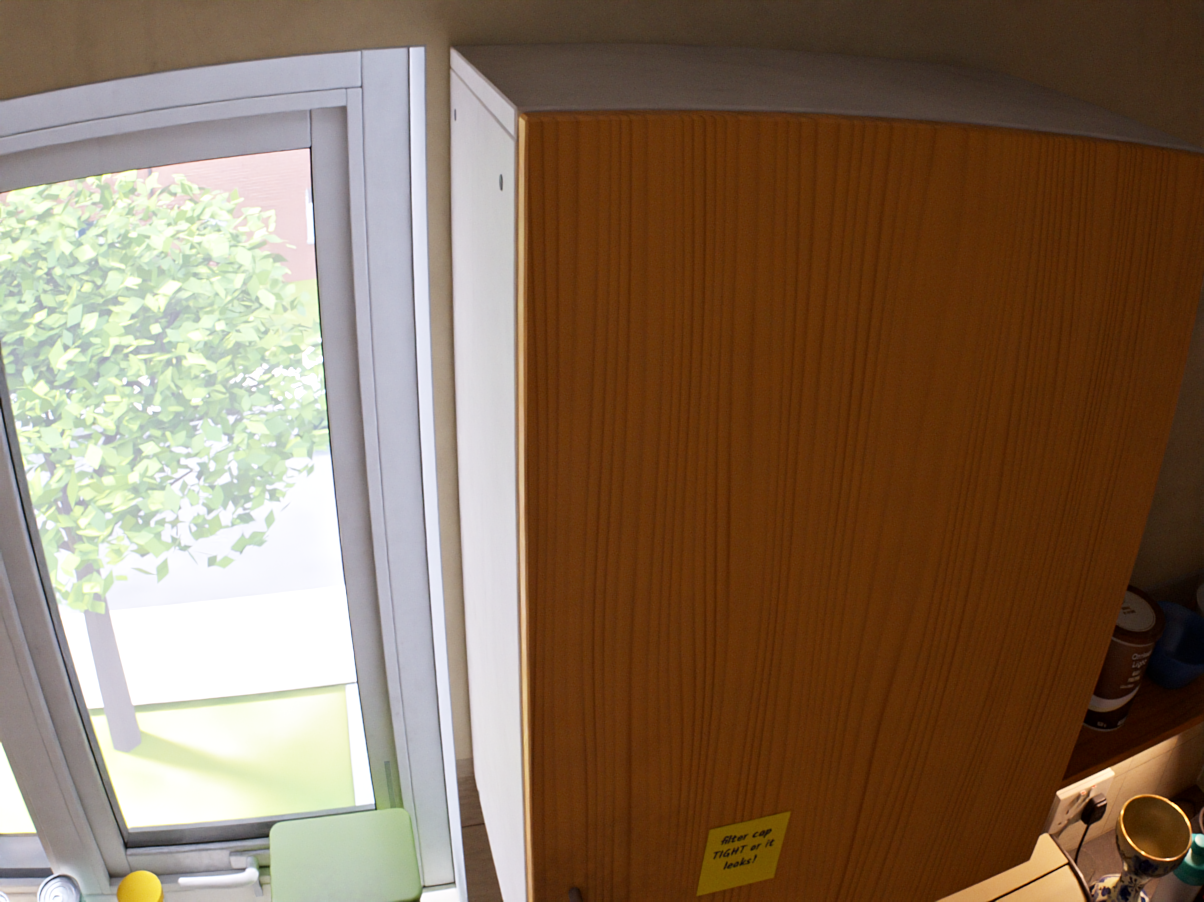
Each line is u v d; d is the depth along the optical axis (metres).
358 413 1.052
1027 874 1.359
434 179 0.793
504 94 0.531
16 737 1.051
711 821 0.733
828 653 0.694
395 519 1.095
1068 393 0.668
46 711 1.061
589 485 0.575
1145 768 1.593
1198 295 0.677
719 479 0.601
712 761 0.703
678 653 0.649
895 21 0.852
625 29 0.787
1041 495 0.702
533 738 0.642
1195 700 1.200
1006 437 0.664
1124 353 0.673
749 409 0.587
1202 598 1.328
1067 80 0.933
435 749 1.248
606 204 0.509
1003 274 0.606
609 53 0.719
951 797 0.829
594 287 0.526
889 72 0.753
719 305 0.553
